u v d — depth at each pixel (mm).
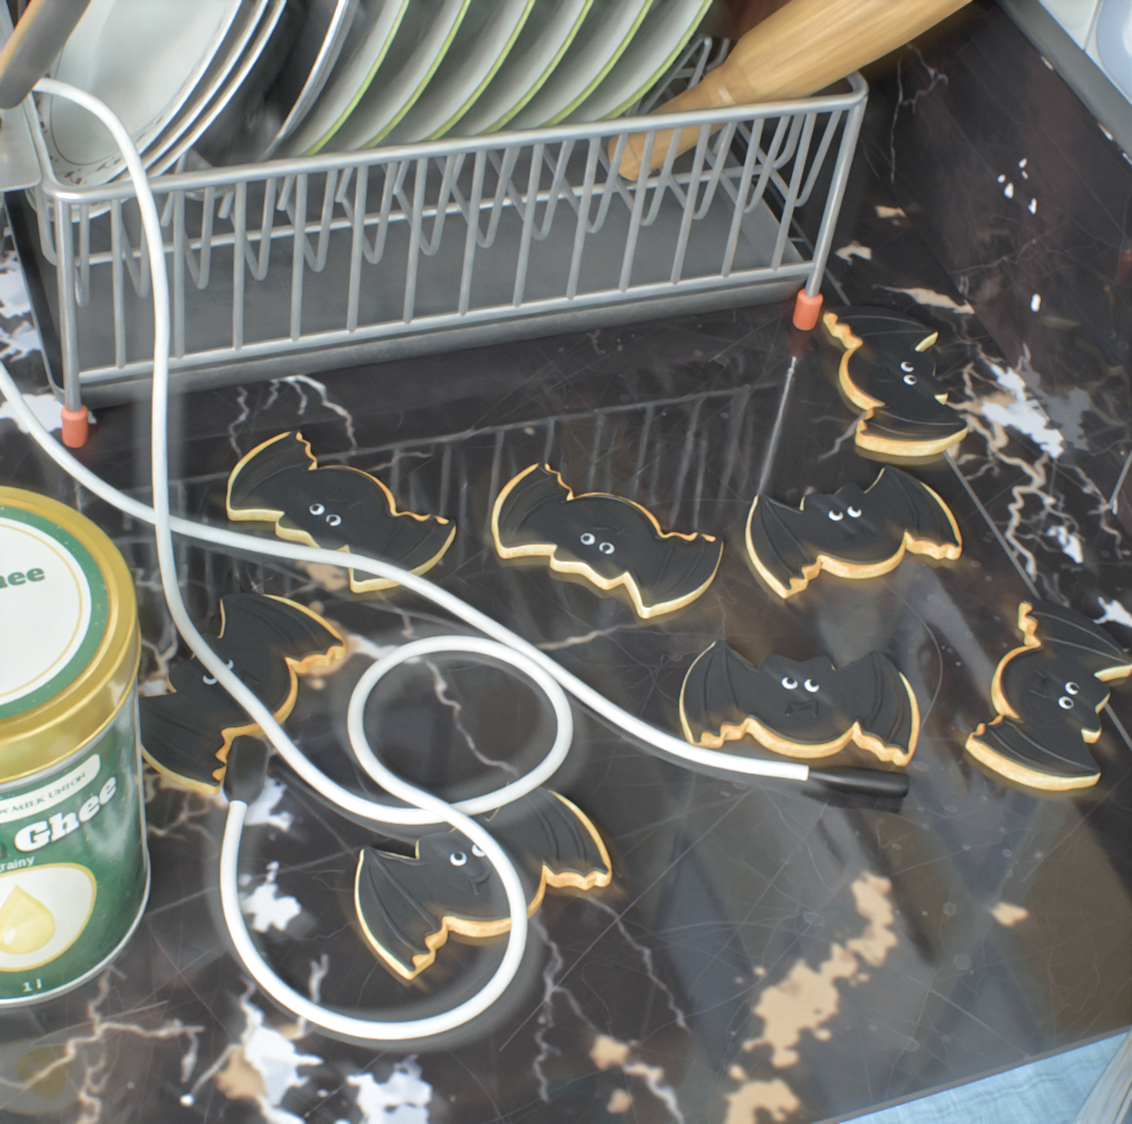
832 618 837
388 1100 672
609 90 856
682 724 792
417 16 827
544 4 836
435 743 773
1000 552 873
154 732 753
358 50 800
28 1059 665
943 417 916
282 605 800
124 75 856
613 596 832
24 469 842
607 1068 689
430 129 830
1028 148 907
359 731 764
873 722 794
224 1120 660
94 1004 682
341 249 951
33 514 637
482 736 777
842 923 739
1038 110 893
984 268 961
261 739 750
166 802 741
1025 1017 719
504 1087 680
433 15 809
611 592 833
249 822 739
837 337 954
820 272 932
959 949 736
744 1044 701
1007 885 757
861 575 852
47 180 766
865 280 985
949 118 965
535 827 744
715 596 838
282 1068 675
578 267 882
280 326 911
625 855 748
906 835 768
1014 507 892
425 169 815
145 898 708
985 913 748
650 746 783
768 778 779
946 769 791
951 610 847
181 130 786
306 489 843
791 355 942
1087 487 906
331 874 729
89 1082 663
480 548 841
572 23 789
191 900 715
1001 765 789
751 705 793
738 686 799
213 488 847
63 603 615
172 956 699
